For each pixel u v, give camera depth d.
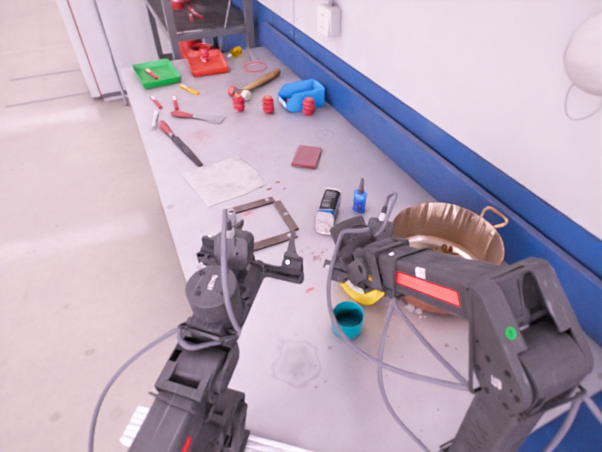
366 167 1.294
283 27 1.903
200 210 1.136
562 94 0.775
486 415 0.414
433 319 0.867
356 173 1.269
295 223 1.085
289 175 1.261
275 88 1.738
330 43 1.538
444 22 0.993
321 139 1.422
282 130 1.470
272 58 1.998
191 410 0.437
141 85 1.761
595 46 0.655
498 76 0.895
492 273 0.374
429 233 1.030
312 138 1.428
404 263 0.488
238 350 0.513
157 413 0.438
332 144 1.398
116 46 3.238
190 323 0.483
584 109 0.745
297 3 1.699
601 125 0.726
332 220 1.024
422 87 1.133
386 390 0.752
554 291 0.365
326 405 0.731
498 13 0.851
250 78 1.817
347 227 0.648
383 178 1.249
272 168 1.290
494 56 0.890
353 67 1.444
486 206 0.995
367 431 0.698
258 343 0.825
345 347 0.818
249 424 0.707
